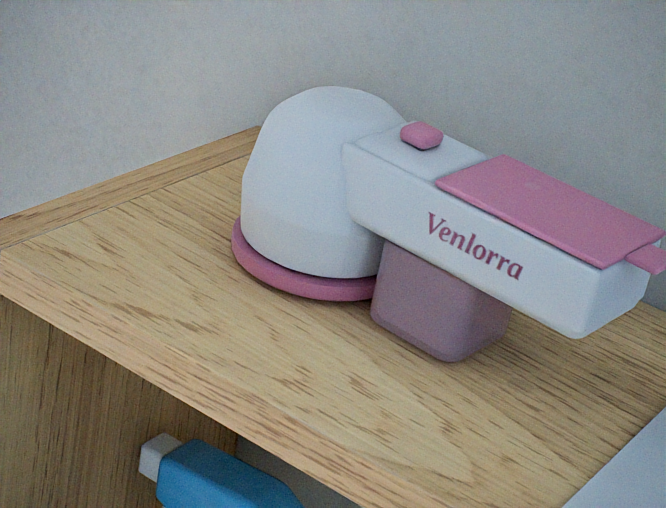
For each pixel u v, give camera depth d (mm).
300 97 516
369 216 497
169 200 572
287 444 461
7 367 547
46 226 537
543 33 557
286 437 460
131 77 692
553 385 498
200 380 475
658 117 539
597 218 470
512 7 561
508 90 573
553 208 471
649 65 535
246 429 469
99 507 642
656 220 552
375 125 506
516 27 563
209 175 598
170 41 670
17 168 760
